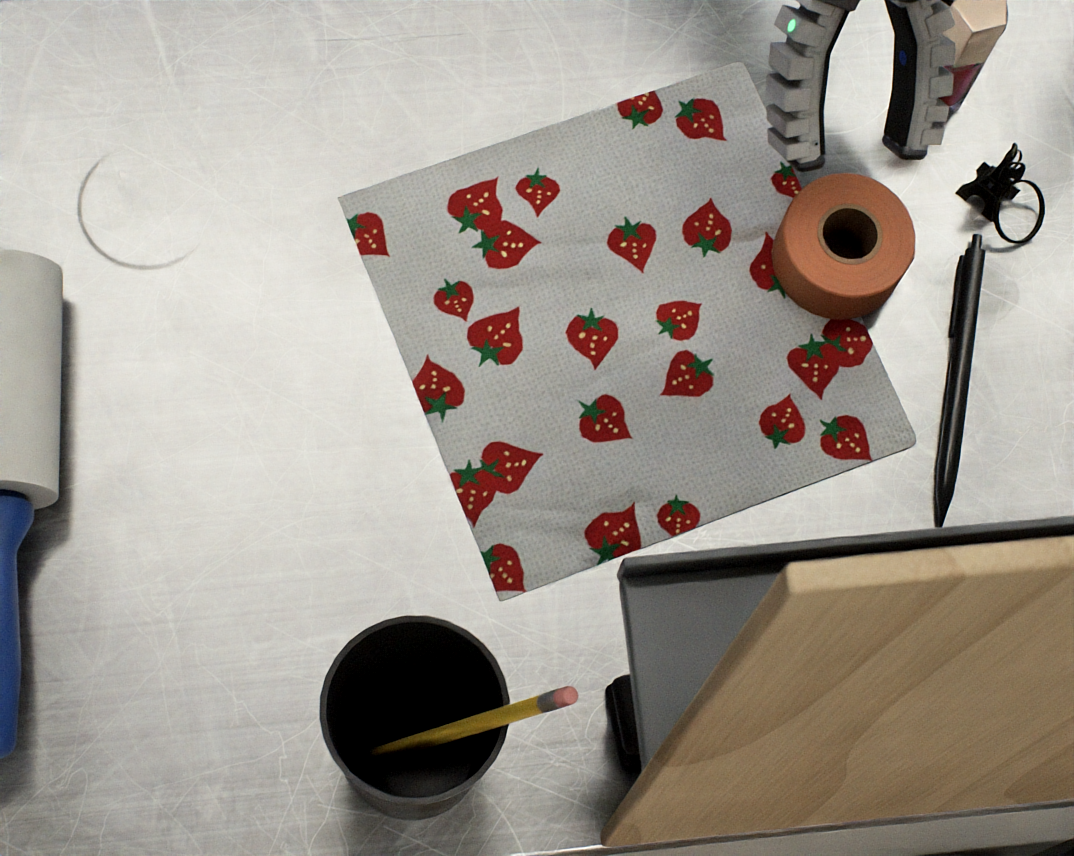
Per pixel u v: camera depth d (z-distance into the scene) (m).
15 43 1.043
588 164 1.040
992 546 0.507
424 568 0.981
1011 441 1.013
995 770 0.844
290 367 1.004
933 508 1.002
